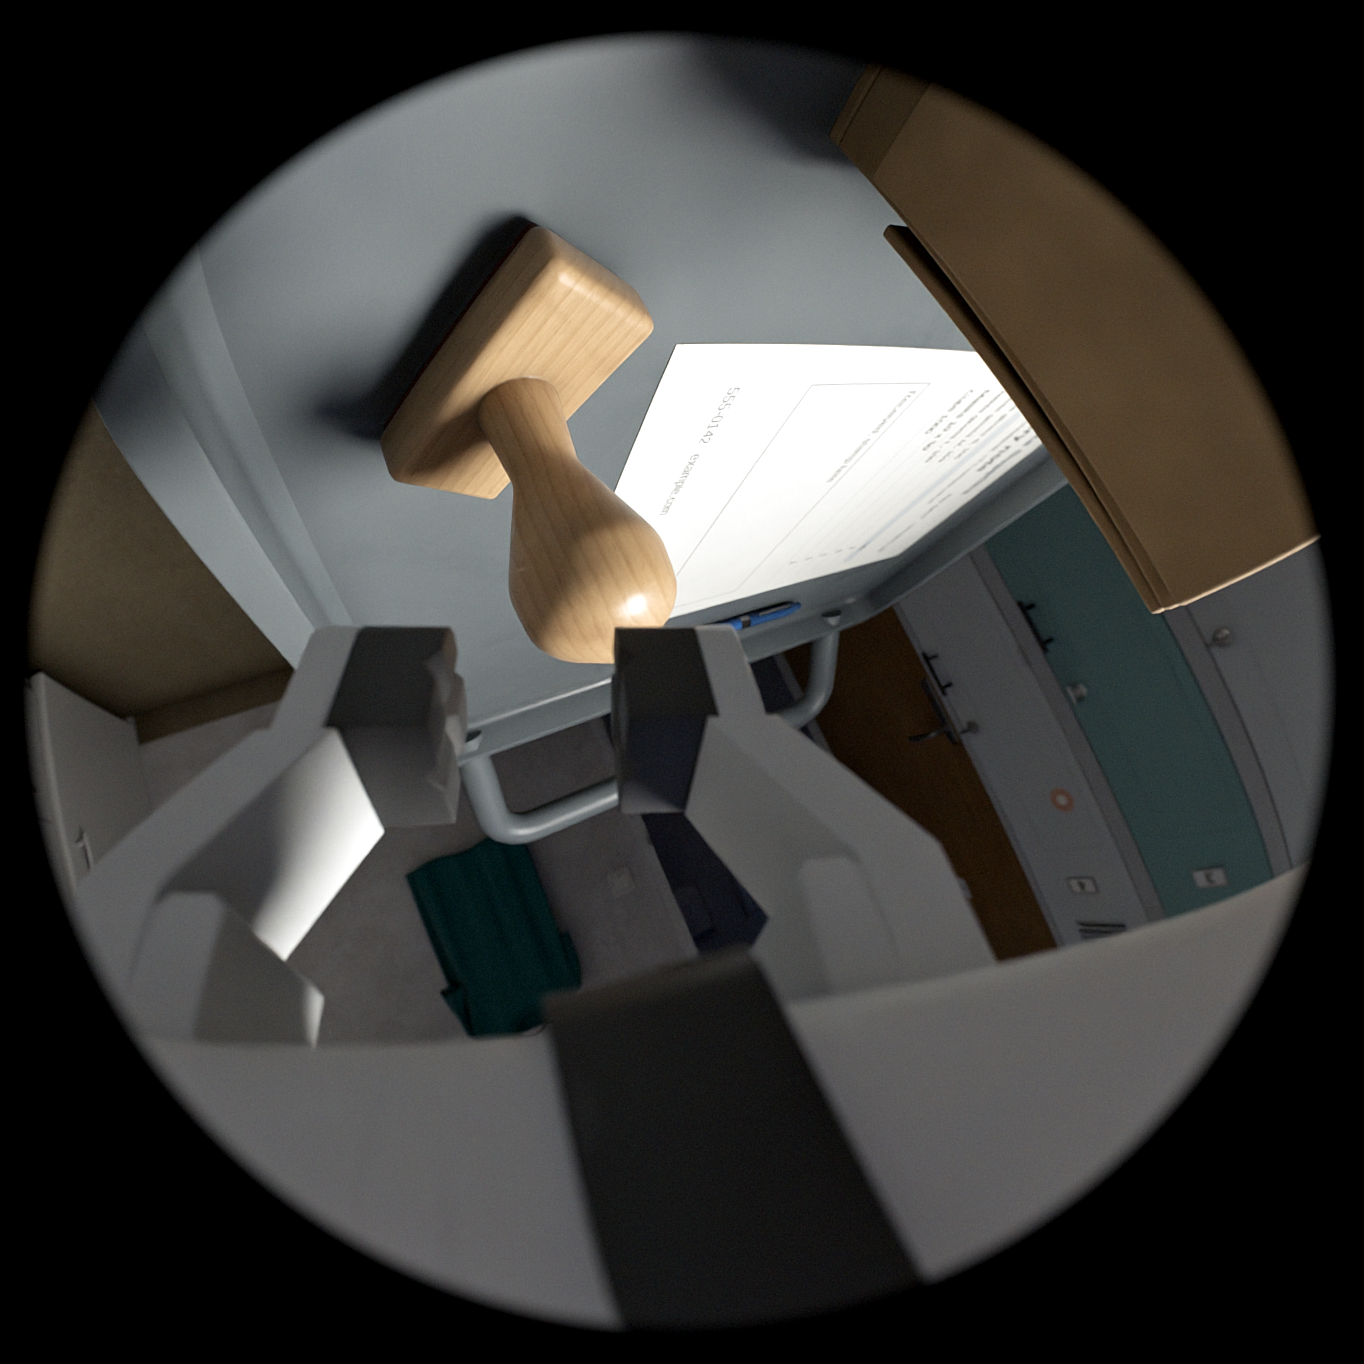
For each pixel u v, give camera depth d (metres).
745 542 0.293
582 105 0.077
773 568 0.354
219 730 1.746
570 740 2.106
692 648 0.065
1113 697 1.043
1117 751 1.064
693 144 0.091
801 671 2.388
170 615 1.313
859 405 0.207
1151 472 0.070
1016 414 0.273
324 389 0.109
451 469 0.126
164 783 1.641
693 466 0.202
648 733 0.058
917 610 1.421
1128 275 0.062
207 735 1.729
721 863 3.381
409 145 0.073
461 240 0.093
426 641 0.060
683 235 0.111
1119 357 0.068
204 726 1.734
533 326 0.099
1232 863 0.899
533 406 0.109
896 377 0.197
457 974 1.714
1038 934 1.504
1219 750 0.886
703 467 0.205
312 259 0.083
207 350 0.087
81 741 1.272
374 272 0.091
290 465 0.123
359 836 0.059
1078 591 1.046
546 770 2.045
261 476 0.120
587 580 0.094
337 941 1.673
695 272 0.121
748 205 0.109
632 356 0.139
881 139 0.088
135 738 1.602
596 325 0.105
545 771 2.043
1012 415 0.272
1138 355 0.065
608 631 0.099
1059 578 1.072
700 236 0.112
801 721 0.571
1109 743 1.075
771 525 0.285
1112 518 0.081
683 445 0.186
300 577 0.153
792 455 0.224
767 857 0.058
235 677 1.751
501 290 0.096
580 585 0.094
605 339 0.109
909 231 0.100
